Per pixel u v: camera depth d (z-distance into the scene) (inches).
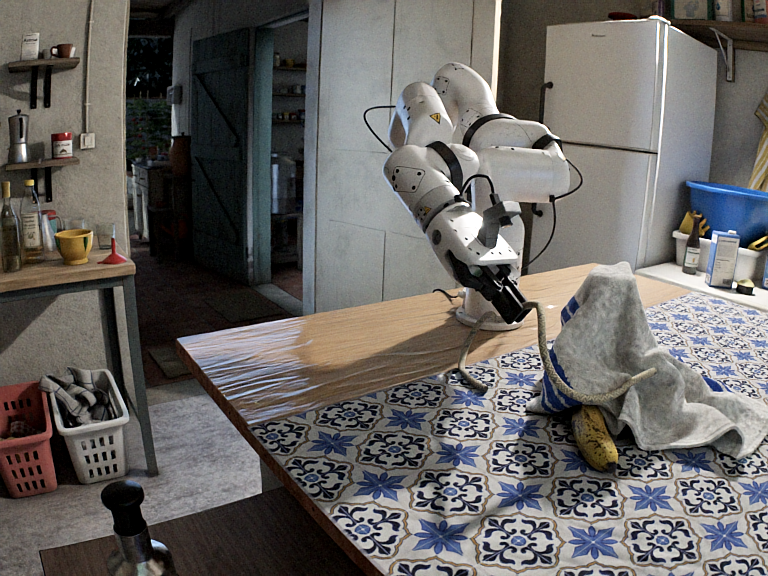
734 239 69.01
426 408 27.35
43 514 65.29
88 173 83.17
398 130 42.59
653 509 19.53
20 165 69.36
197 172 185.85
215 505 73.76
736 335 38.76
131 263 69.68
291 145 263.17
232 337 34.94
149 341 128.44
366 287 104.60
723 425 23.15
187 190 213.35
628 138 79.00
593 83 82.26
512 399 28.56
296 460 22.43
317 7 103.64
